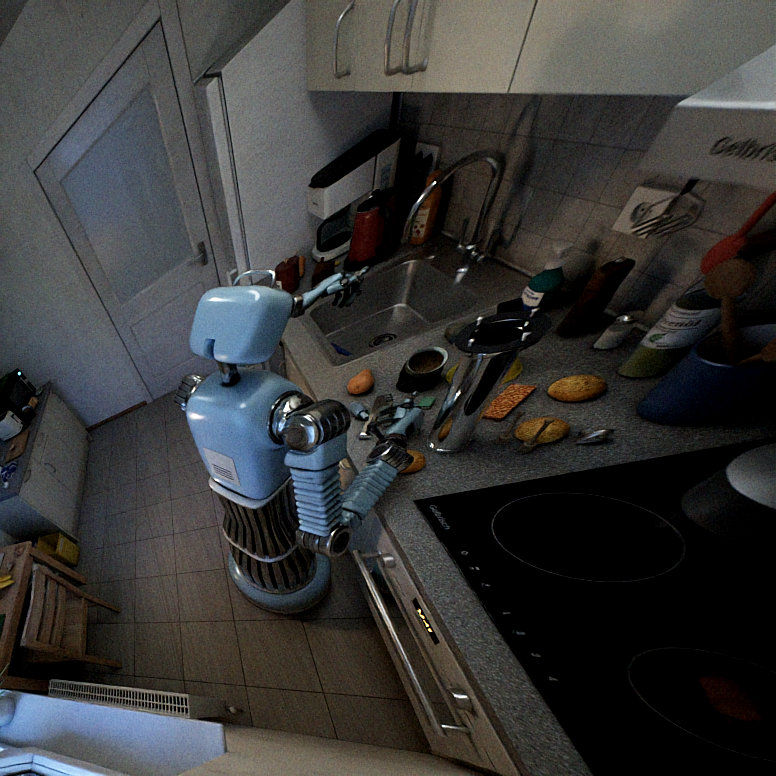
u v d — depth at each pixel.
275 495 0.864
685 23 0.339
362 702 1.213
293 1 1.019
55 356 2.882
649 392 0.597
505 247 0.926
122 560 2.319
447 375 0.864
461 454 0.754
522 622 0.566
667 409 0.576
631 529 0.549
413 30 0.661
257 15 1.356
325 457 0.584
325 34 0.956
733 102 0.237
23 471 2.215
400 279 1.204
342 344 1.329
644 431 0.603
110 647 1.994
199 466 2.359
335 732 1.215
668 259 0.618
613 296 0.716
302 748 0.802
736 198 0.525
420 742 1.081
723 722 0.423
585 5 0.408
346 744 1.050
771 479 0.441
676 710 0.445
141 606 2.018
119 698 1.104
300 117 1.217
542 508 0.625
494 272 0.940
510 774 0.539
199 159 1.727
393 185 1.201
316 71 1.059
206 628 1.706
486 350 0.551
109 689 1.150
